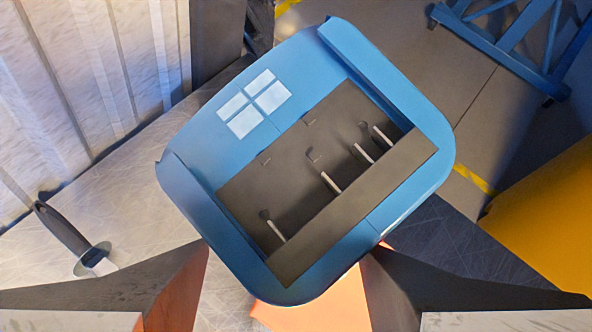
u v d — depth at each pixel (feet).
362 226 0.341
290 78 0.413
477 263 1.791
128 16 1.444
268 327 1.444
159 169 0.367
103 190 1.644
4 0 0.974
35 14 1.141
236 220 0.387
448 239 1.825
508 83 6.900
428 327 0.222
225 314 1.495
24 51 1.113
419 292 0.268
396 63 6.618
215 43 1.917
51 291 0.262
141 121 1.962
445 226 1.855
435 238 1.815
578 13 8.497
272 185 0.391
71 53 1.341
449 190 5.551
